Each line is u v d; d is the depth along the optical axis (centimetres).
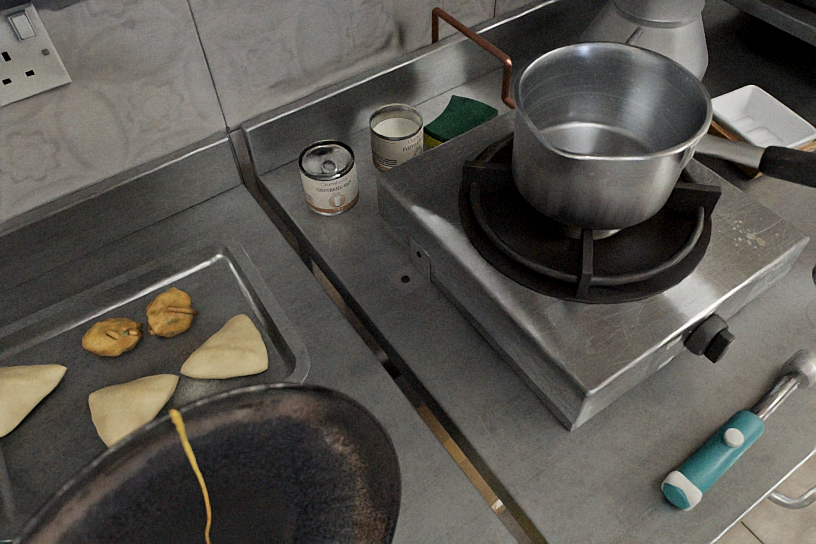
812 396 60.8
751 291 62.1
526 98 60.5
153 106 76.0
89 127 73.1
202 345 63.7
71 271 73.2
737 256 61.1
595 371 53.9
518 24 91.5
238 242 72.3
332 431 42.1
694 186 61.5
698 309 57.5
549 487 56.2
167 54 72.8
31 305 70.4
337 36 84.5
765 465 56.8
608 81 63.0
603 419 60.0
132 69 71.6
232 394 34.6
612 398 57.6
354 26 85.0
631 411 60.4
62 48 66.0
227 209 78.6
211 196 79.8
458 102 86.0
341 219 77.0
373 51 89.6
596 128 66.6
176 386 63.3
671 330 56.2
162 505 37.5
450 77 90.5
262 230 76.3
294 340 63.9
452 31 95.8
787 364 60.5
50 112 69.5
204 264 72.8
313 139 83.3
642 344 55.4
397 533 54.1
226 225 77.0
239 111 83.3
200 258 72.5
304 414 39.9
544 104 63.9
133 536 37.0
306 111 79.6
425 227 65.0
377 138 77.8
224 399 34.7
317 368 64.3
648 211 57.3
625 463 57.3
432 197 67.3
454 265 63.0
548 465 57.4
